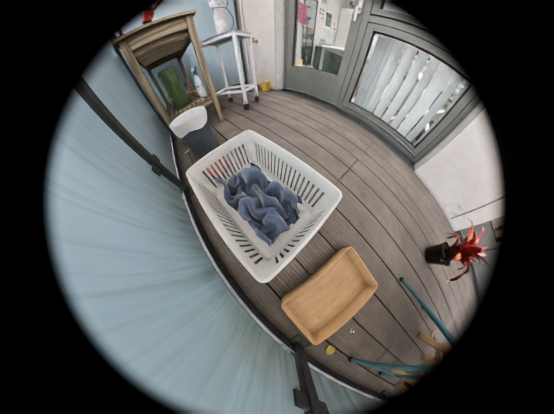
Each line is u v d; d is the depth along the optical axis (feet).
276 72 3.214
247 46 2.580
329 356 0.639
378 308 0.857
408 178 1.778
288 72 3.223
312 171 1.004
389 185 1.684
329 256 1.261
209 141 1.817
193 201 1.626
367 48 0.924
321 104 3.174
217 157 1.259
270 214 1.163
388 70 1.187
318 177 0.993
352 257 1.155
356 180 1.725
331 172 1.792
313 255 1.280
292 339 0.812
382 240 1.276
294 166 1.154
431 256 0.867
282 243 1.349
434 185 1.417
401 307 0.758
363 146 2.151
